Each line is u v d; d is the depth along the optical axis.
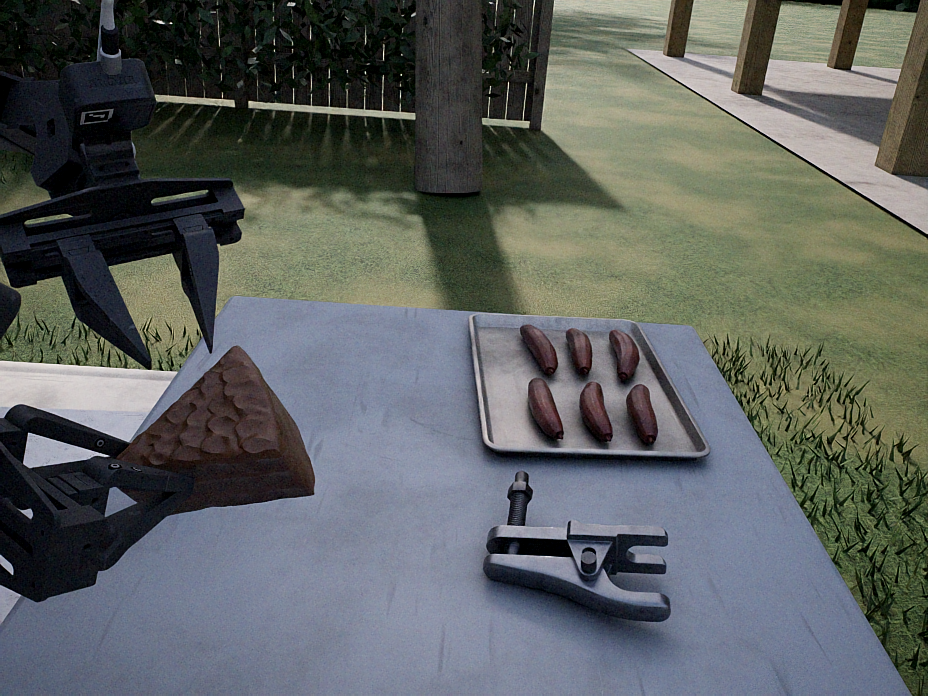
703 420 1.064
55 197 0.560
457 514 0.850
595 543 0.747
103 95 0.468
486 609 0.729
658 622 0.730
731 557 0.818
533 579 0.742
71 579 0.359
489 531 0.785
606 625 0.722
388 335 1.230
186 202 0.566
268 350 1.158
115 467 0.396
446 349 1.201
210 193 0.571
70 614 0.690
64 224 0.527
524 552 0.777
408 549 0.795
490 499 0.877
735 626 0.732
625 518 0.864
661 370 1.151
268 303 1.306
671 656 0.695
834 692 0.672
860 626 0.743
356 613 0.714
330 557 0.777
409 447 0.958
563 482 0.915
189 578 0.738
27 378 1.724
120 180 0.527
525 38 6.569
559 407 1.065
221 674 0.645
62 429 0.448
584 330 1.293
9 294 0.356
